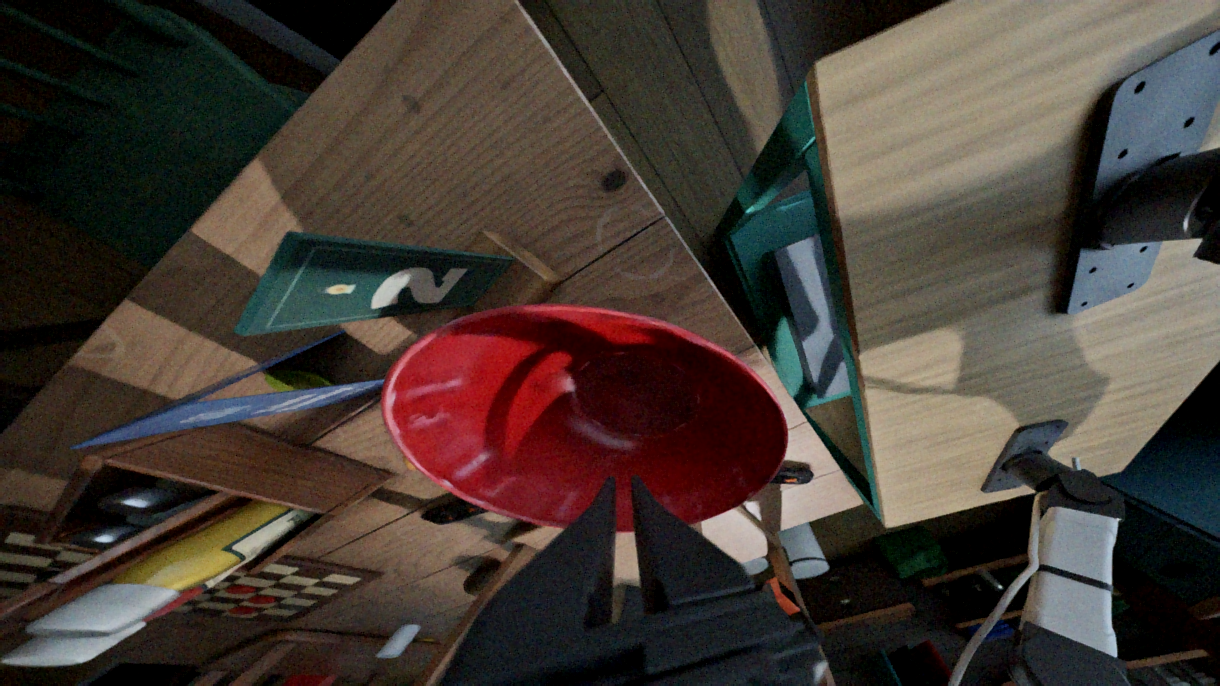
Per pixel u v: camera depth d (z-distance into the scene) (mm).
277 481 311
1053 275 272
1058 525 360
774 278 752
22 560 411
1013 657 294
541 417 317
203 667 732
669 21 559
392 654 703
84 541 294
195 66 310
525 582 64
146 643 658
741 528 558
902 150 199
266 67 543
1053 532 357
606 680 51
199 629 641
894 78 176
